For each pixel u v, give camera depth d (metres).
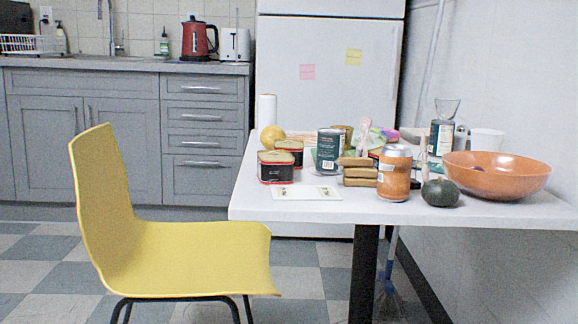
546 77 1.196
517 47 1.345
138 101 2.570
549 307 1.154
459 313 1.697
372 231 1.361
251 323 1.644
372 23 2.363
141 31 3.047
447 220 0.944
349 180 1.092
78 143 1.230
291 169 1.089
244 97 2.575
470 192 1.043
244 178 1.134
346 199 1.011
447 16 1.910
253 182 1.105
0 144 2.612
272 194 1.015
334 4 2.339
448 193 0.961
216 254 1.413
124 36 3.052
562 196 1.115
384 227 2.615
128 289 1.169
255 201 0.977
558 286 1.121
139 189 2.692
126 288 1.172
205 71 2.500
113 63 2.483
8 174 2.651
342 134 1.165
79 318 1.881
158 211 2.784
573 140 1.081
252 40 3.071
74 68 2.533
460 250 1.704
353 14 2.352
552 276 1.145
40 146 2.626
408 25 2.478
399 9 2.350
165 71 2.496
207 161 2.653
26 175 2.654
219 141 2.636
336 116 2.467
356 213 0.938
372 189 1.086
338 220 0.941
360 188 1.090
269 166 1.074
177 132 2.613
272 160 1.071
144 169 2.666
